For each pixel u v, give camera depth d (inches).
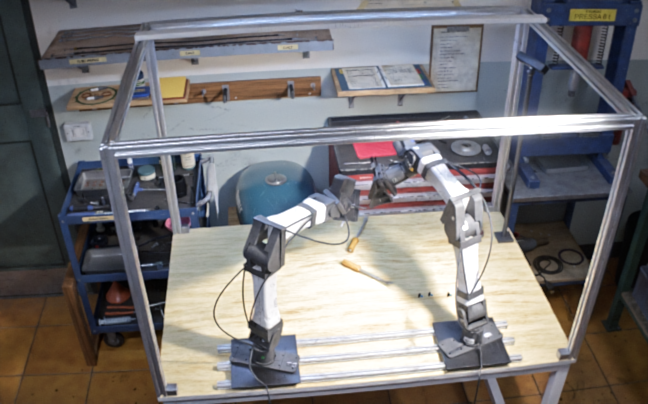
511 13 86.29
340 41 114.35
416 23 80.11
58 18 107.31
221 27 78.94
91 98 110.17
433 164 77.27
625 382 119.10
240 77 116.57
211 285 91.90
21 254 134.61
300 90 118.13
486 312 78.67
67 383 121.40
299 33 103.45
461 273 77.33
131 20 108.86
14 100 115.37
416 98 121.79
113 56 98.10
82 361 125.87
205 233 101.37
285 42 99.40
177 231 101.28
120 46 101.17
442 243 98.54
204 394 76.64
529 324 84.74
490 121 60.50
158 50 98.28
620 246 146.81
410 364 79.91
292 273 93.71
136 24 108.99
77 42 103.39
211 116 120.35
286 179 116.78
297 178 117.70
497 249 97.17
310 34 103.02
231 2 108.77
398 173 82.10
